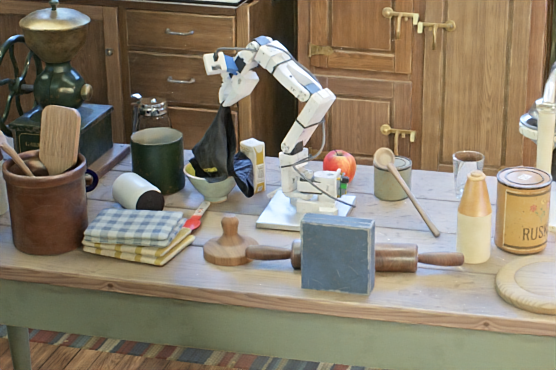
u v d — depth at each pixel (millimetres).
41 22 2174
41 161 1988
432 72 3779
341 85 3818
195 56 3701
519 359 1921
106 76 3751
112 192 2128
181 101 3754
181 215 2017
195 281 1887
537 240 2069
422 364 1938
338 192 2154
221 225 1969
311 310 1864
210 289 1867
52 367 2990
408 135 3858
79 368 2998
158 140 2273
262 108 3919
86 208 1984
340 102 3841
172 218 1994
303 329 1934
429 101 3813
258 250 1939
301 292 1878
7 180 1888
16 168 1959
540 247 2080
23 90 2289
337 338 1934
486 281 1961
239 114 3773
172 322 1950
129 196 2079
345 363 1949
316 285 1884
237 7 3608
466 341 1917
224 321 1941
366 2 3721
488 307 1872
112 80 3746
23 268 1883
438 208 2248
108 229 1930
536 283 1922
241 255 1954
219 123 2160
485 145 3852
